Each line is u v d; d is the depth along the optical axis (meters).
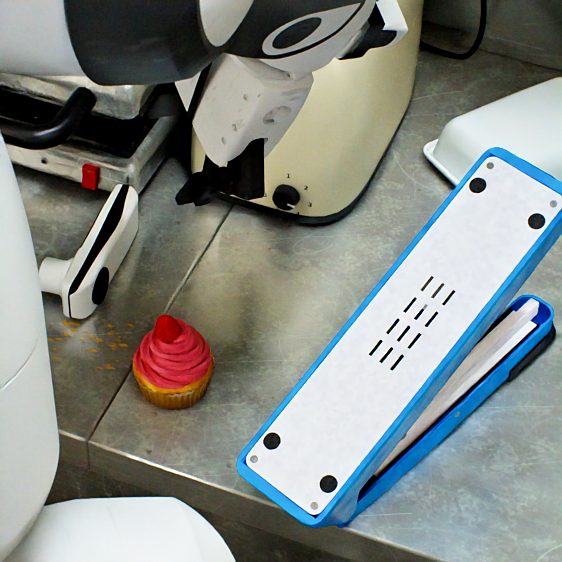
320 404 1.049
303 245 1.337
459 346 1.037
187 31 0.450
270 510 1.137
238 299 1.284
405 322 1.056
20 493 0.520
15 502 0.519
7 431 0.497
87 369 1.218
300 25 0.851
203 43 0.460
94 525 0.622
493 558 1.104
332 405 1.046
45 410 0.523
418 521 1.126
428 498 1.142
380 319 1.062
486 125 1.381
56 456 0.547
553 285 1.316
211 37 0.465
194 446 1.167
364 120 1.301
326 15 0.856
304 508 1.021
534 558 1.106
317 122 1.266
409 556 1.112
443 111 1.486
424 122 1.472
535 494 1.149
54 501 1.263
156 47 0.450
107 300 1.276
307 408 1.050
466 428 1.194
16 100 1.367
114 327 1.253
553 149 1.369
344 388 1.049
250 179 1.052
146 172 1.344
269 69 0.997
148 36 0.445
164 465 1.152
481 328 1.068
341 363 1.057
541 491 1.152
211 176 1.080
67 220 1.345
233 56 0.989
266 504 1.133
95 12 0.439
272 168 1.314
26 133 1.233
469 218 1.075
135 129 1.340
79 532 0.617
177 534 0.627
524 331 1.220
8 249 0.468
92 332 1.248
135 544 0.617
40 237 1.327
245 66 0.989
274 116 1.033
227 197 1.357
